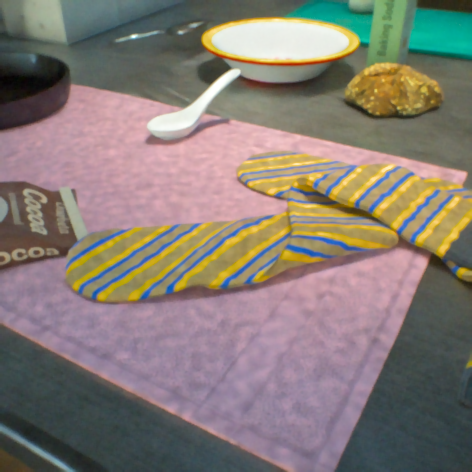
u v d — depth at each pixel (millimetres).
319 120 639
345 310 366
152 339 345
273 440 285
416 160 554
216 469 276
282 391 311
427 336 352
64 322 358
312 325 355
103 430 295
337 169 516
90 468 277
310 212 441
